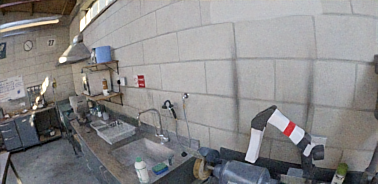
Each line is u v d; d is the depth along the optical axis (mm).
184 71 1221
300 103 759
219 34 980
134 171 1346
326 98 657
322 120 686
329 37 590
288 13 693
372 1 364
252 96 931
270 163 901
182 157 1205
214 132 1160
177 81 1287
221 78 1038
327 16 568
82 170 2248
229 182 632
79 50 2390
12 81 2520
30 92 2894
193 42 1115
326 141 678
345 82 576
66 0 2784
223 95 1056
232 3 872
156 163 1475
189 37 1128
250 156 808
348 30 512
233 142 1074
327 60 625
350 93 564
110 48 1855
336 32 559
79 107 2387
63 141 3251
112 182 1230
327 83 643
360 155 533
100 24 2081
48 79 3445
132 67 1673
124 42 1690
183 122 1340
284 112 824
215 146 1179
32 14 2722
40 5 2565
